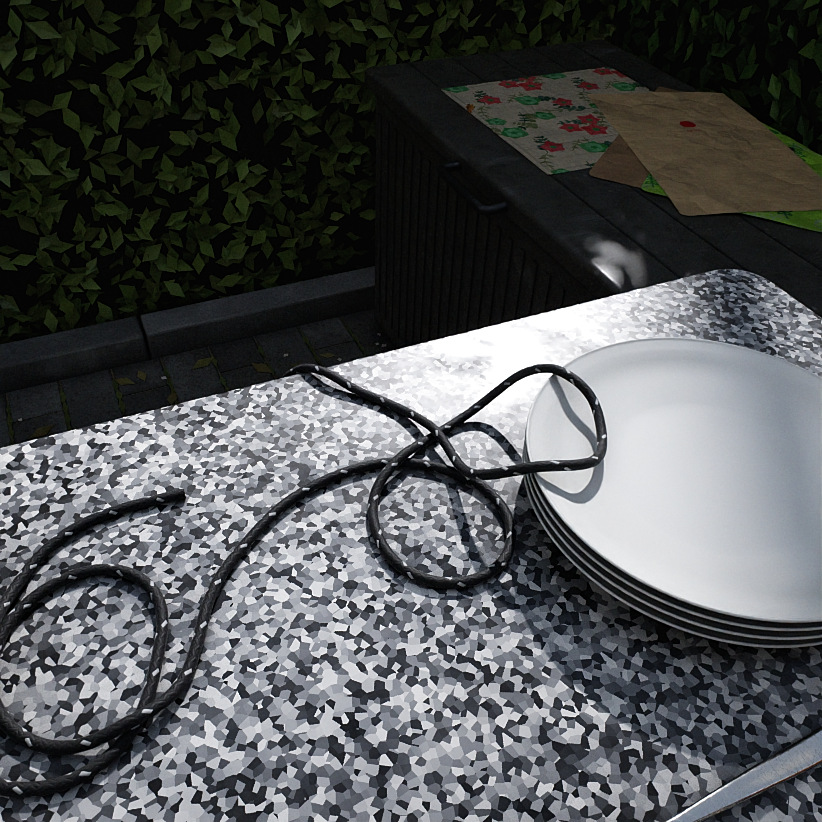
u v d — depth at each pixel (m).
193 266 1.749
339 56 1.597
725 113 1.334
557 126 1.279
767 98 1.487
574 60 1.518
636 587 0.356
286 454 0.456
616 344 0.479
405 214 1.488
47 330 1.699
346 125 1.675
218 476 0.442
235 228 1.733
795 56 1.426
